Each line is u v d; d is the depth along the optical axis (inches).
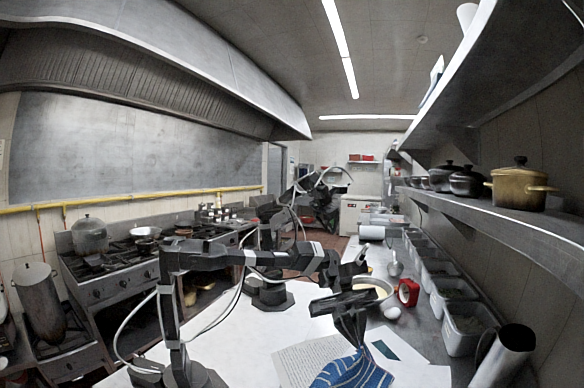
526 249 5.65
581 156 4.85
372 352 18.81
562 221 5.25
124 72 48.47
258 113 126.50
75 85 35.24
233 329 28.42
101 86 43.84
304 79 100.75
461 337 14.83
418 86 93.78
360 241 62.07
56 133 34.93
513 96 14.50
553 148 9.42
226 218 93.54
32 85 18.96
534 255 4.98
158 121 72.13
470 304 19.22
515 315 12.66
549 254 3.94
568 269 2.44
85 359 22.12
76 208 44.15
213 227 82.30
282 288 36.48
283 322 31.14
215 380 18.03
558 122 7.84
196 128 92.40
